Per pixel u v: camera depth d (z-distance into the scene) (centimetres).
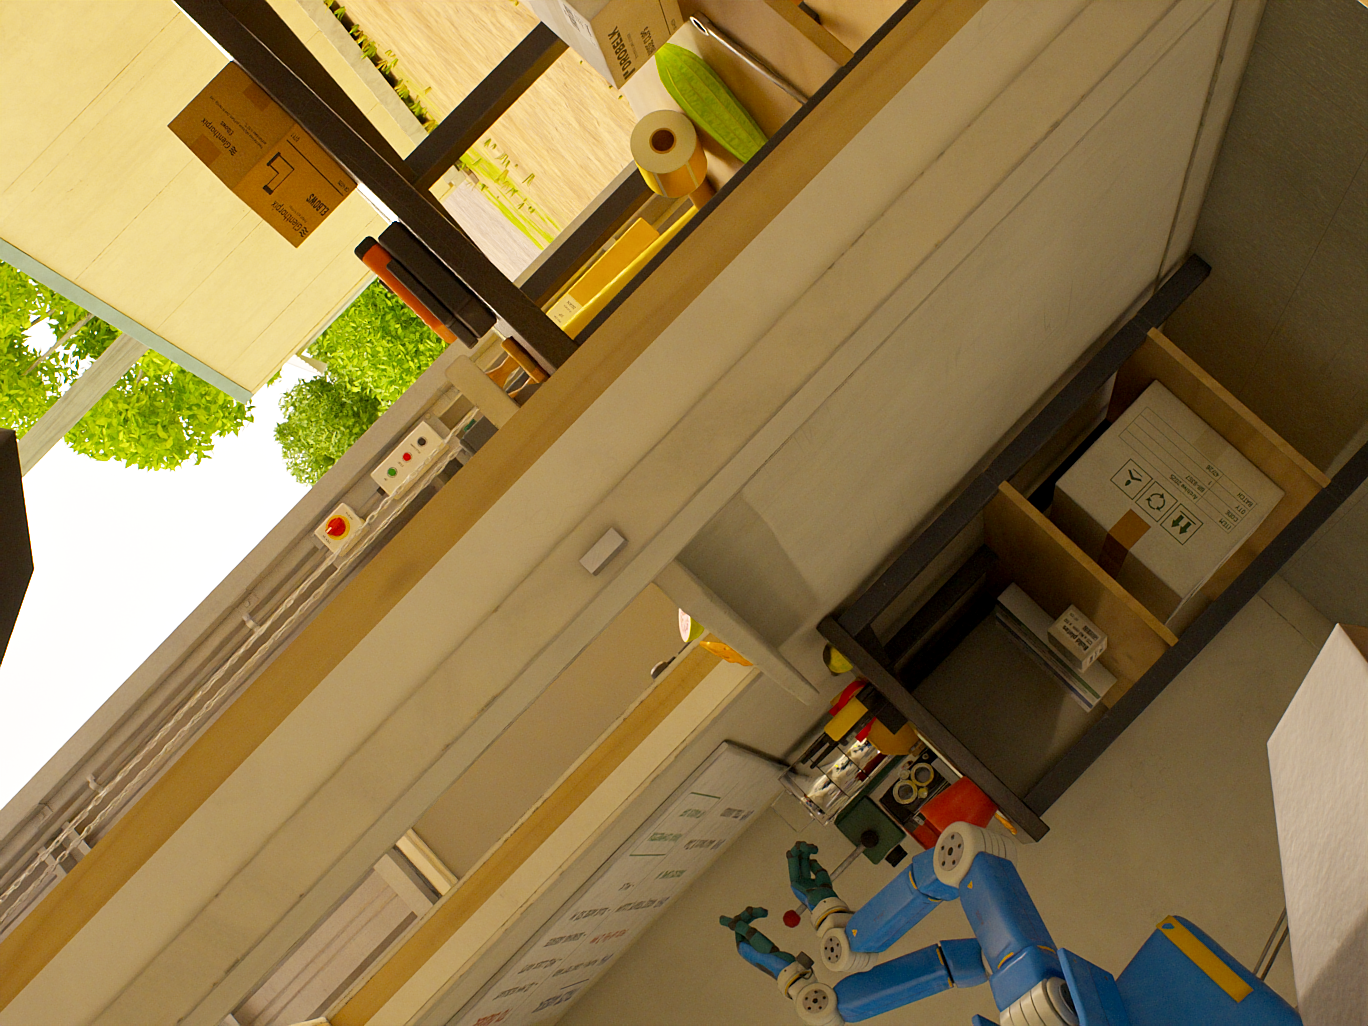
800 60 182.1
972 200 153.8
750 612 252.0
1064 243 230.4
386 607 157.5
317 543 480.2
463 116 243.8
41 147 1055.9
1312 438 331.2
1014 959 243.4
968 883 259.4
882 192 156.4
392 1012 286.5
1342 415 308.5
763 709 325.1
